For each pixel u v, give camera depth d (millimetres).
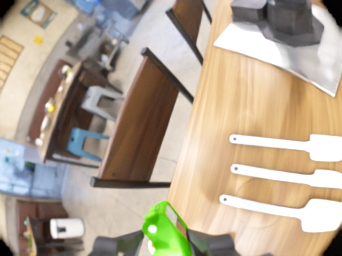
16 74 1370
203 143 323
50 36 1661
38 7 1295
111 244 79
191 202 293
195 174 310
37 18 1365
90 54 1903
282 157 222
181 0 400
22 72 1444
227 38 365
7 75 1247
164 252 115
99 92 1500
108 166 303
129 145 345
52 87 1839
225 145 294
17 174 3953
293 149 214
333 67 178
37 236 1077
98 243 78
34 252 929
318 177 162
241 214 230
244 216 226
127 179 355
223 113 318
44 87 1790
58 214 1760
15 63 1314
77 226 1486
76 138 1379
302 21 197
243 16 334
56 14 1603
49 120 1247
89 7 5409
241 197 242
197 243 101
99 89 1493
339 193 132
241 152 271
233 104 311
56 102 1446
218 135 309
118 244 80
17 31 1175
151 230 129
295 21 206
